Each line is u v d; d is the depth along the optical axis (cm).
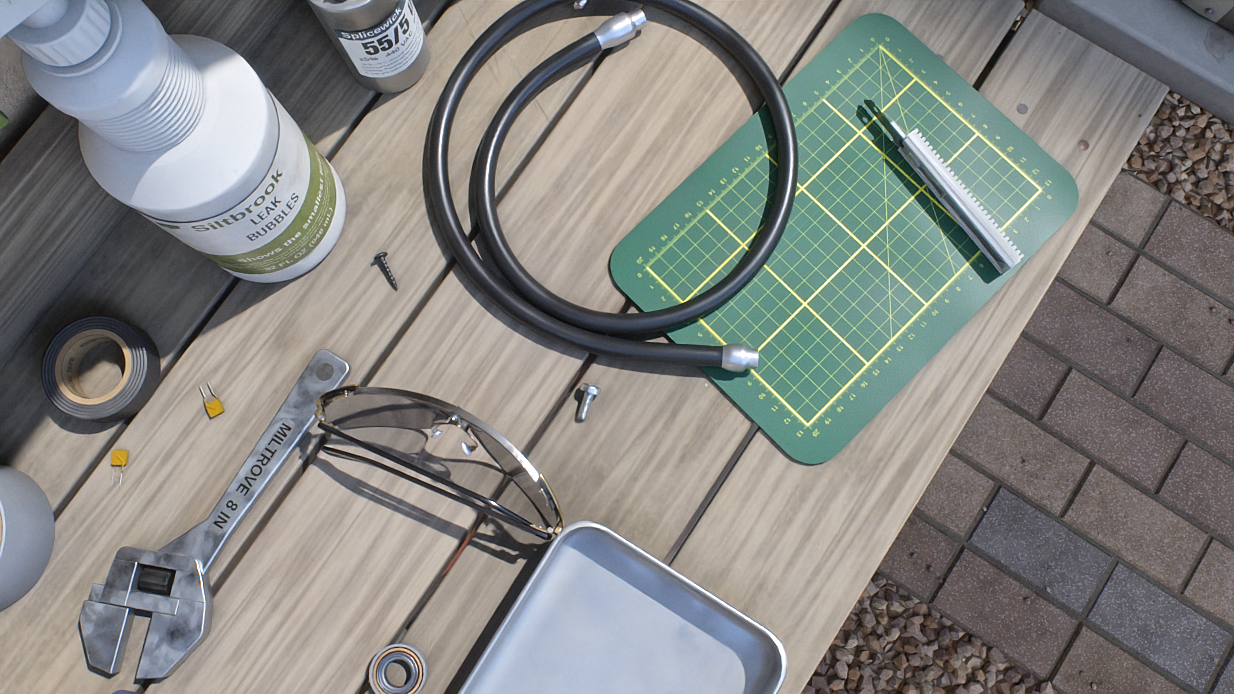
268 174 50.2
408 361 60.2
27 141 53.6
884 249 60.8
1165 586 140.7
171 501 58.8
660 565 54.6
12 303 57.7
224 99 47.0
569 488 58.6
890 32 63.5
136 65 40.8
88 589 57.8
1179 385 145.8
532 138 62.8
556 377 59.9
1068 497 143.2
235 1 59.6
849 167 61.9
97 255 61.7
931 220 61.1
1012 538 141.9
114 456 59.0
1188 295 148.3
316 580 57.8
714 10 64.3
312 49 64.2
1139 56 151.5
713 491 119.8
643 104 63.2
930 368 59.7
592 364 60.0
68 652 57.2
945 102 62.6
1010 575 141.1
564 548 57.5
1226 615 139.6
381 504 58.6
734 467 58.8
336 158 62.7
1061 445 144.2
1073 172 61.9
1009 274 60.4
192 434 59.5
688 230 61.2
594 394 59.0
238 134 47.5
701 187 61.7
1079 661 138.4
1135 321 147.8
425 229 61.8
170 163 46.2
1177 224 150.5
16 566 55.2
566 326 59.3
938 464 58.6
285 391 59.9
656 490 58.5
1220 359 146.4
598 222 61.7
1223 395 145.4
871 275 60.5
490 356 60.2
